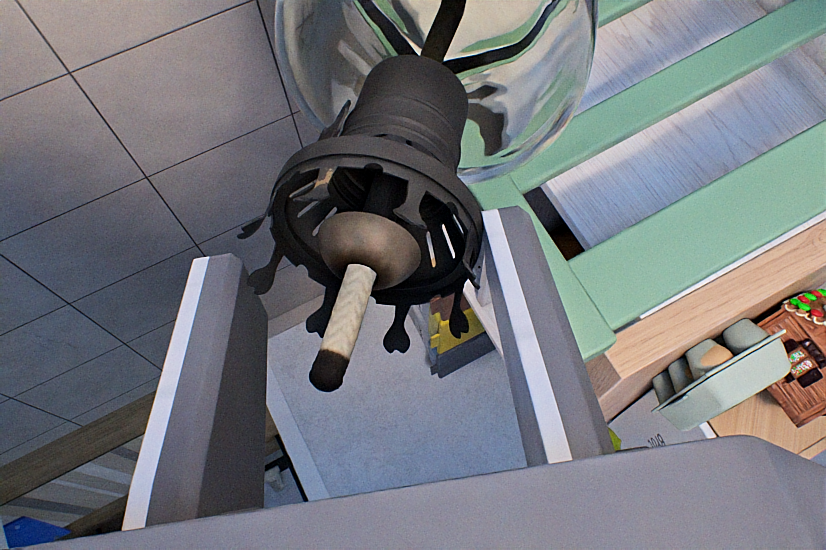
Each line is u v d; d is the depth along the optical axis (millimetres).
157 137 1353
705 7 807
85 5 1043
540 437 91
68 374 1974
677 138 735
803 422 771
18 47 1047
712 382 687
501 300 117
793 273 671
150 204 1515
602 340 473
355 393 2255
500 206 511
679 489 70
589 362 691
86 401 2178
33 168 1263
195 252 1766
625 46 786
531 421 99
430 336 1939
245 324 125
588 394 94
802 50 780
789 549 65
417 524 71
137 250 1635
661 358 648
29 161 1244
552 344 101
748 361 692
